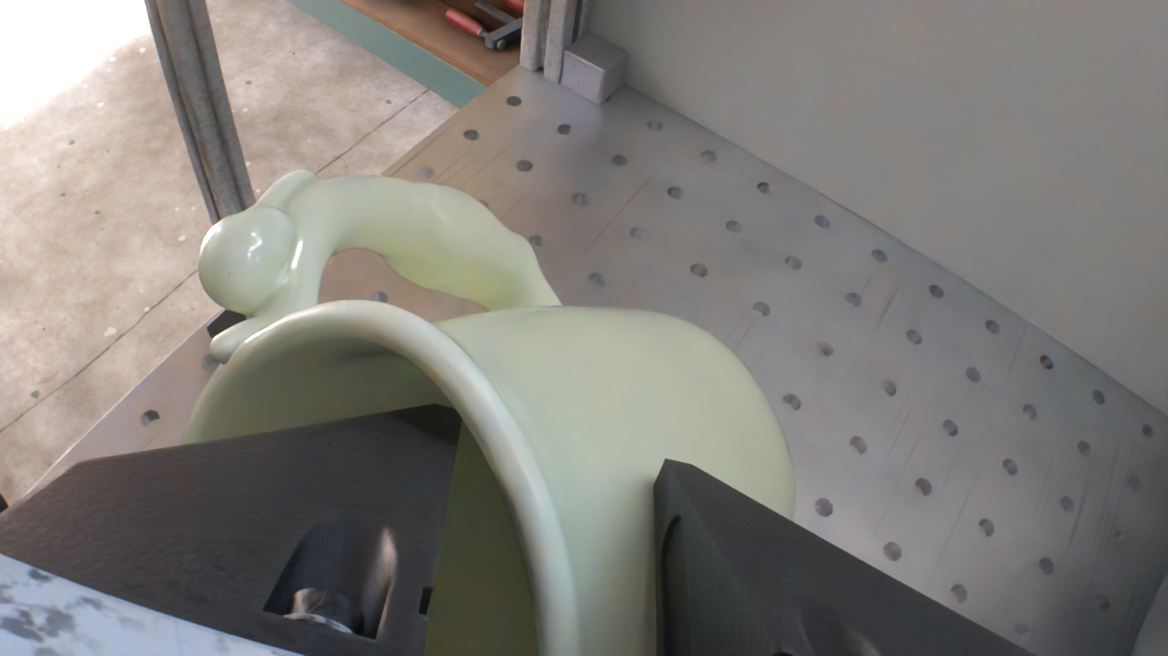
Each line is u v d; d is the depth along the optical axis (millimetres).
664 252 576
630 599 103
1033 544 478
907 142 550
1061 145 476
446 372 91
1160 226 462
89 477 57
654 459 118
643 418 121
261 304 120
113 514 53
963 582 460
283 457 75
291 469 73
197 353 488
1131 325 523
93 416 1254
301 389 125
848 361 542
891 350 552
